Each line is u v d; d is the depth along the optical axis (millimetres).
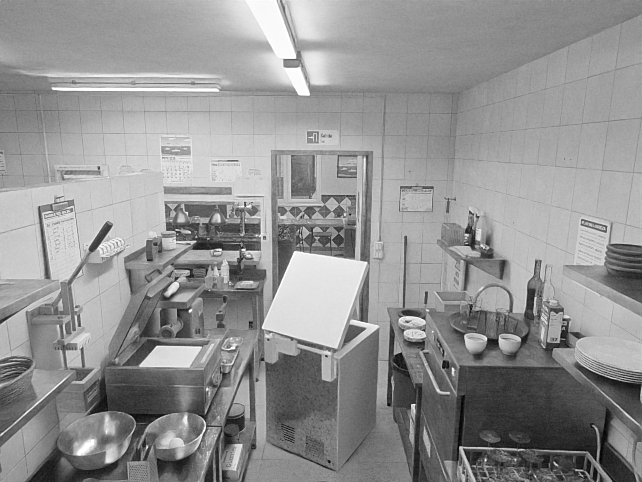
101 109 4124
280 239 5969
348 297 2920
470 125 3676
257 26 1887
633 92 1709
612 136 1832
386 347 4531
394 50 2322
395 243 4314
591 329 1960
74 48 2342
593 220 1940
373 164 4169
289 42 1807
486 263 2920
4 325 1485
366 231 4293
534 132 2528
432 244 4308
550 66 2355
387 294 4419
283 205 9188
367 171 4229
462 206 3868
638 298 1247
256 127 4125
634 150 1699
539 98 2474
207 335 2977
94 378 1725
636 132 1689
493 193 3144
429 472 2244
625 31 1760
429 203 4215
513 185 2806
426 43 2162
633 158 1704
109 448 1666
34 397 1276
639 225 1666
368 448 3215
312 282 3095
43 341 1671
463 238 3238
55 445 1775
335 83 3515
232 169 4206
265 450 3184
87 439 1846
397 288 4404
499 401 1796
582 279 1484
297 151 4156
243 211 6258
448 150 4128
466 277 3730
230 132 4140
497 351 1890
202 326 2857
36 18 1798
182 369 2014
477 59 2534
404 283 4310
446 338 2016
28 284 1323
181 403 2047
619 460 1716
